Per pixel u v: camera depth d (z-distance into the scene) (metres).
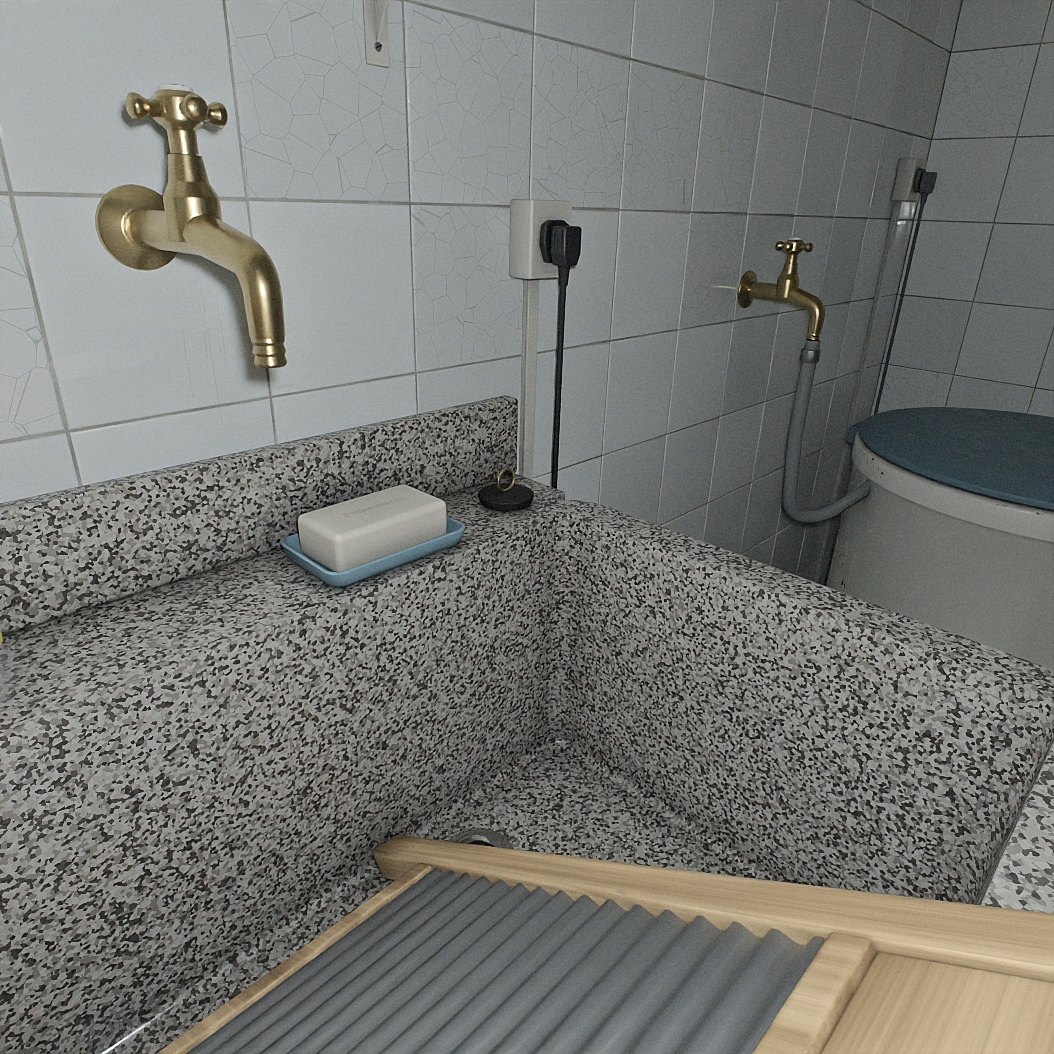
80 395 0.487
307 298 0.584
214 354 0.543
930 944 0.260
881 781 0.529
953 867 0.505
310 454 0.593
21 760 0.396
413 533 0.586
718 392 1.114
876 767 0.529
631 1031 0.291
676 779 0.674
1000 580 0.998
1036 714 0.443
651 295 0.915
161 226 0.428
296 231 0.560
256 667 0.489
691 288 0.975
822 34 1.018
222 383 0.555
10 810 0.399
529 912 0.419
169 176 0.403
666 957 0.321
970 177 1.393
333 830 0.582
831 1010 0.250
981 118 1.355
